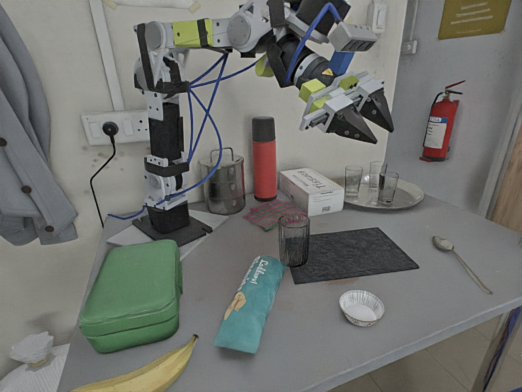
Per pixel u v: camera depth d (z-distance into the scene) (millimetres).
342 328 469
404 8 979
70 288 915
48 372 748
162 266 510
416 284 562
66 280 901
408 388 1108
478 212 1795
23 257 832
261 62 487
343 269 602
